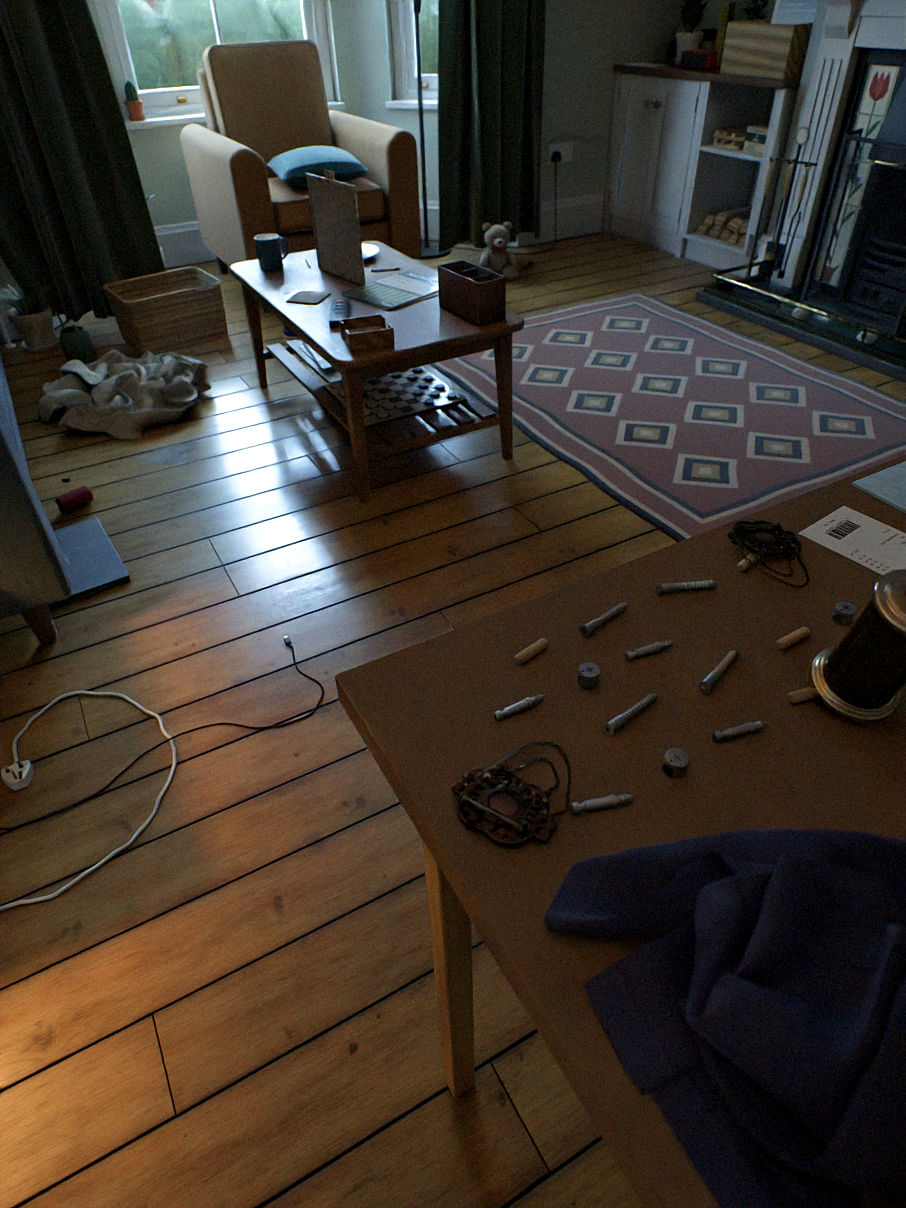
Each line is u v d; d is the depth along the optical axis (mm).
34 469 2320
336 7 3693
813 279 3317
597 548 1929
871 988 335
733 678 538
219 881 1237
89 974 1125
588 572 1853
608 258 3897
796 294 3276
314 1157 943
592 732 503
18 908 1209
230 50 3257
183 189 3800
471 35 3277
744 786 467
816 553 651
